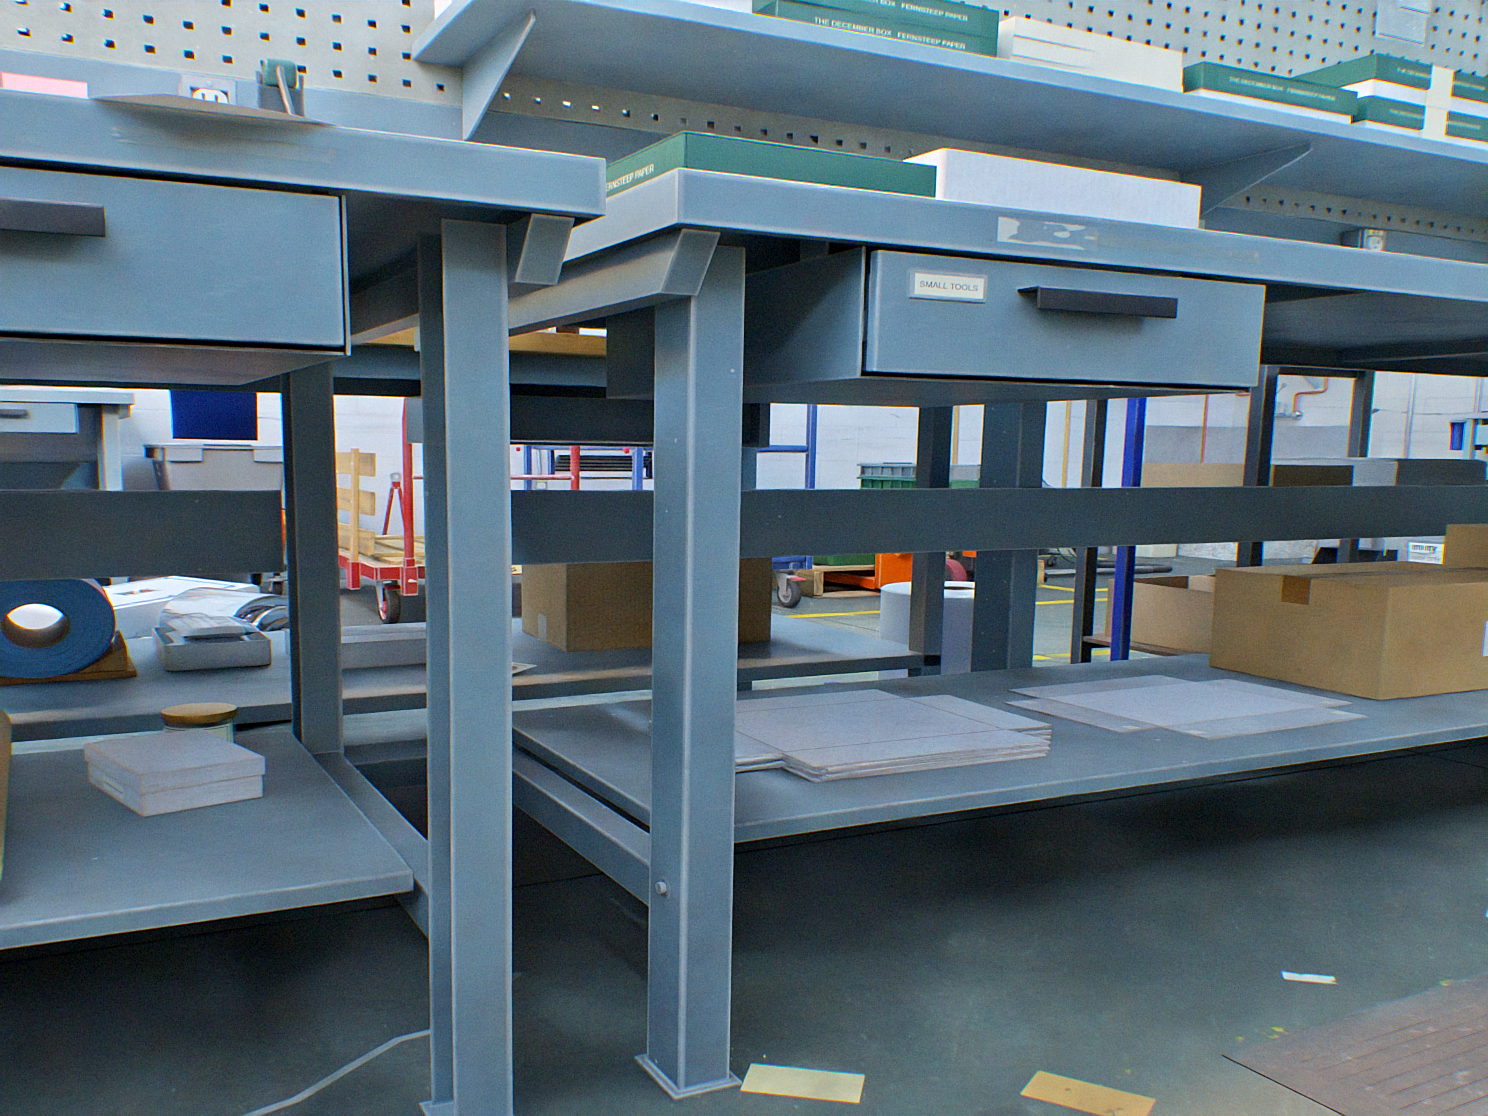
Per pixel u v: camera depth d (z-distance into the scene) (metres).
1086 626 2.788
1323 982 1.280
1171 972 1.303
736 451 0.986
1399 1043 1.137
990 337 1.005
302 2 1.430
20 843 1.071
